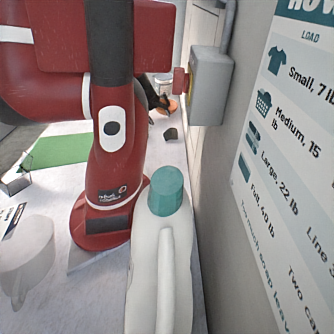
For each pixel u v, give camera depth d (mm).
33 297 390
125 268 438
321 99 144
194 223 538
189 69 371
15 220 494
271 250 194
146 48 413
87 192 447
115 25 328
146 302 314
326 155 138
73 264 423
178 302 322
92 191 436
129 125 419
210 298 388
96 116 388
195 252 481
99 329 366
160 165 695
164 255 279
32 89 385
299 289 157
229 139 337
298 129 165
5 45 377
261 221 213
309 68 157
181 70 361
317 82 149
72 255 436
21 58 389
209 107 355
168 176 328
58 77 407
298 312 158
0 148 1692
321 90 145
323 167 140
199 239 496
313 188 147
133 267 309
